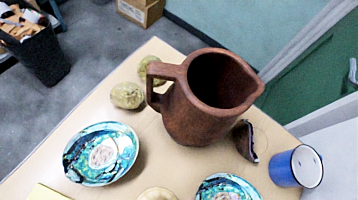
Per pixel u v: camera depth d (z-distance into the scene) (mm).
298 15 1083
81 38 1475
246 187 330
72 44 1433
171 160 352
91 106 357
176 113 267
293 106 844
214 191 336
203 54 250
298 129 575
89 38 1493
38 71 1037
